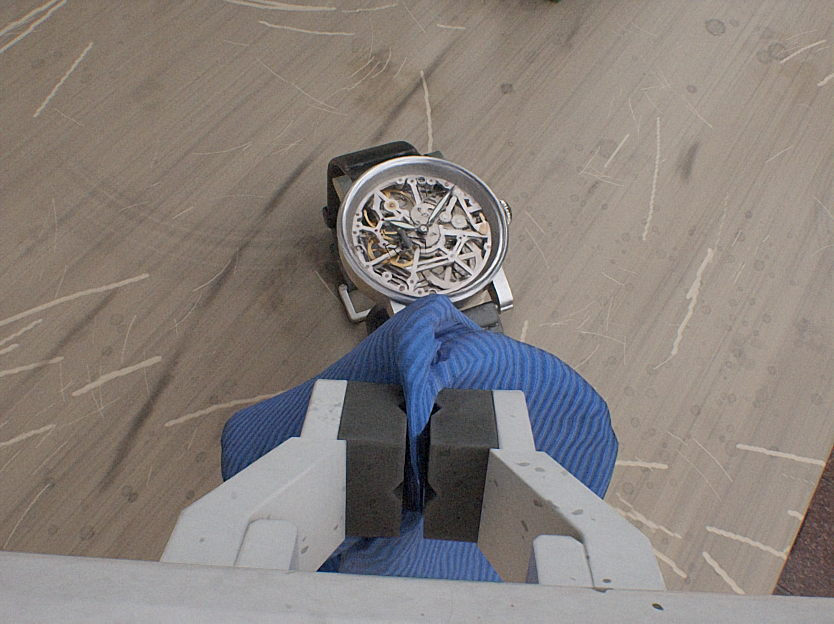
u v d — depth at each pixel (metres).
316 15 0.289
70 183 0.243
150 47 0.272
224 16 0.283
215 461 0.210
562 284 0.249
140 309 0.227
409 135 0.269
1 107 0.253
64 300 0.225
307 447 0.096
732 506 0.222
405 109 0.274
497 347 0.122
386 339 0.123
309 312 0.233
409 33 0.291
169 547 0.077
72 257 0.232
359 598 0.064
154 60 0.270
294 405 0.141
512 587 0.067
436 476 0.101
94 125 0.254
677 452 0.228
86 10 0.277
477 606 0.064
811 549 1.099
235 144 0.258
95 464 0.205
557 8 0.308
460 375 0.115
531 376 0.129
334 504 0.100
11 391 0.211
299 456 0.093
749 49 0.311
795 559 1.090
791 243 0.269
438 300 0.119
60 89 0.259
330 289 0.238
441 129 0.272
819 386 0.244
